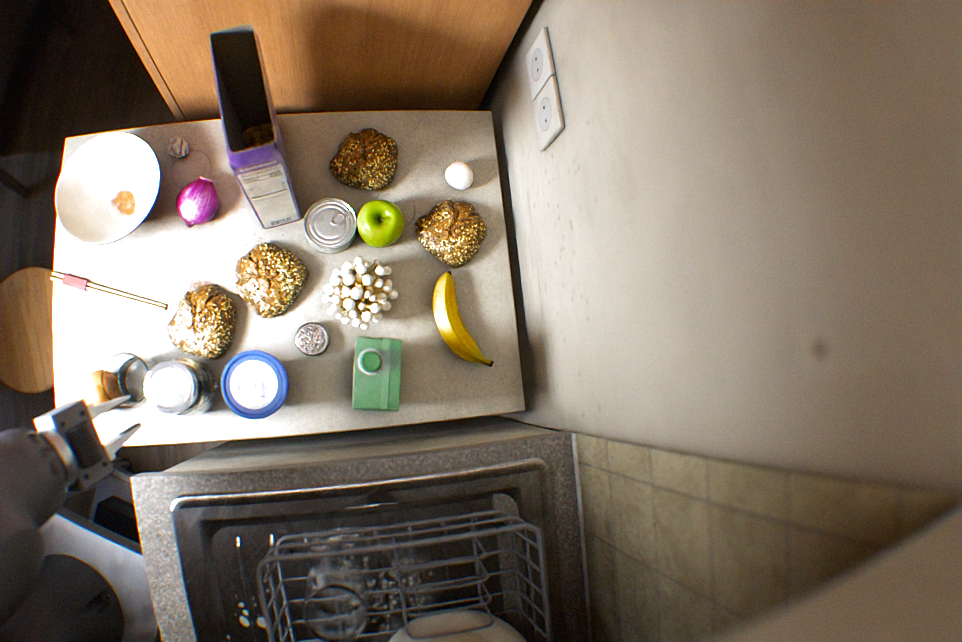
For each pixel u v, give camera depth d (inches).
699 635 17.26
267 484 24.46
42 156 53.86
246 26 22.57
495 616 26.35
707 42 15.61
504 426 35.91
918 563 6.19
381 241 32.22
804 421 13.24
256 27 26.33
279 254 31.27
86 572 30.35
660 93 18.74
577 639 27.06
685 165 17.87
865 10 9.56
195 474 23.62
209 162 32.07
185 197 29.29
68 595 27.31
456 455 26.95
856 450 11.39
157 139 31.33
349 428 32.19
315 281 32.87
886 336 10.49
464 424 40.07
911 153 9.27
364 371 25.51
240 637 22.98
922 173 9.07
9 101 52.96
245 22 25.66
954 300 8.61
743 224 15.30
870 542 10.34
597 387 26.34
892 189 9.95
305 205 33.32
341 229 32.35
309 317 32.50
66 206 26.83
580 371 28.24
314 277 32.89
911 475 9.68
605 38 22.13
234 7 24.17
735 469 15.70
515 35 33.44
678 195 18.51
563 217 28.88
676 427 19.67
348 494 25.26
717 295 16.88
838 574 11.24
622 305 23.34
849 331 11.62
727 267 16.26
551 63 27.79
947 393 8.83
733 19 14.19
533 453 27.93
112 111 56.99
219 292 30.81
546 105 28.72
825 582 11.66
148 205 28.64
